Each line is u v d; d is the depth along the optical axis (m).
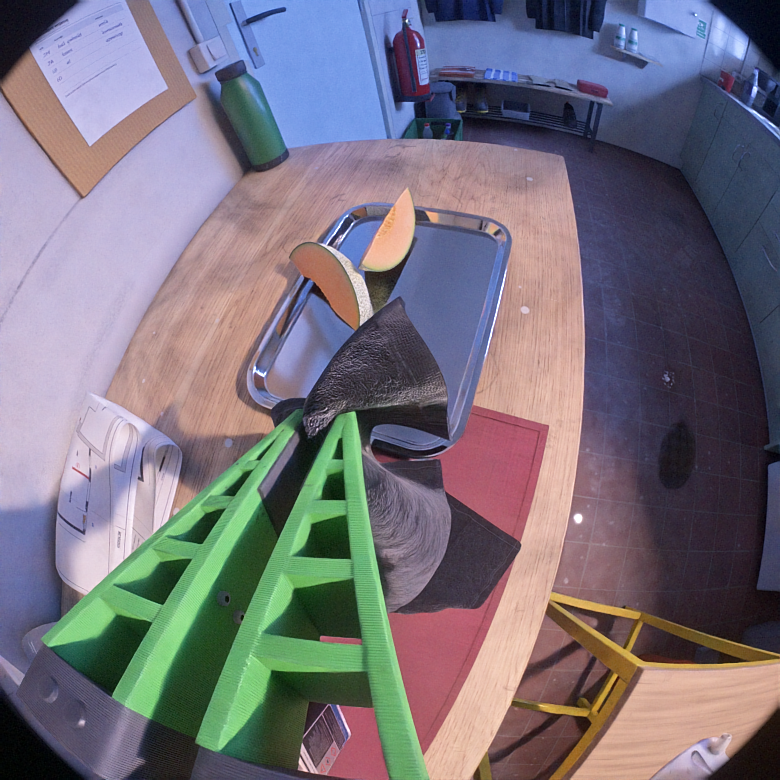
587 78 1.299
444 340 0.361
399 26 1.024
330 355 0.374
